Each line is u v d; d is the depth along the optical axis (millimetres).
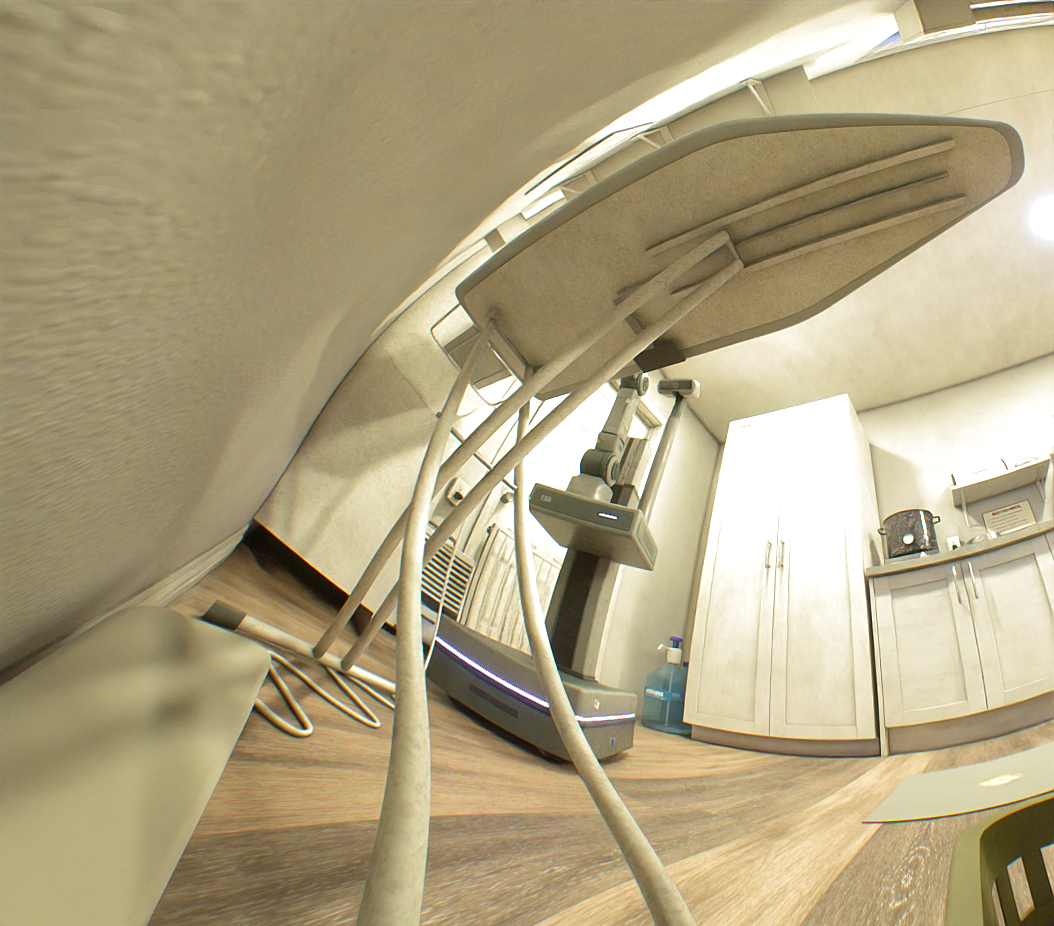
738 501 2036
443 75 72
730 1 181
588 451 1016
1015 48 1559
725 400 2987
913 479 2384
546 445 1661
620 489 1131
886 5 345
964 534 1933
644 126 603
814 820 206
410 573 101
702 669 1219
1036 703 727
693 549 2378
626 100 332
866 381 2873
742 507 1992
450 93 87
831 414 2371
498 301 638
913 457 2528
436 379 709
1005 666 904
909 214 545
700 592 1586
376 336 488
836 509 1800
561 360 393
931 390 2946
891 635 1186
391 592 159
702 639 1355
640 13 140
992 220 2141
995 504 2006
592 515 801
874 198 535
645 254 577
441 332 762
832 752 809
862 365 2780
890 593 1349
